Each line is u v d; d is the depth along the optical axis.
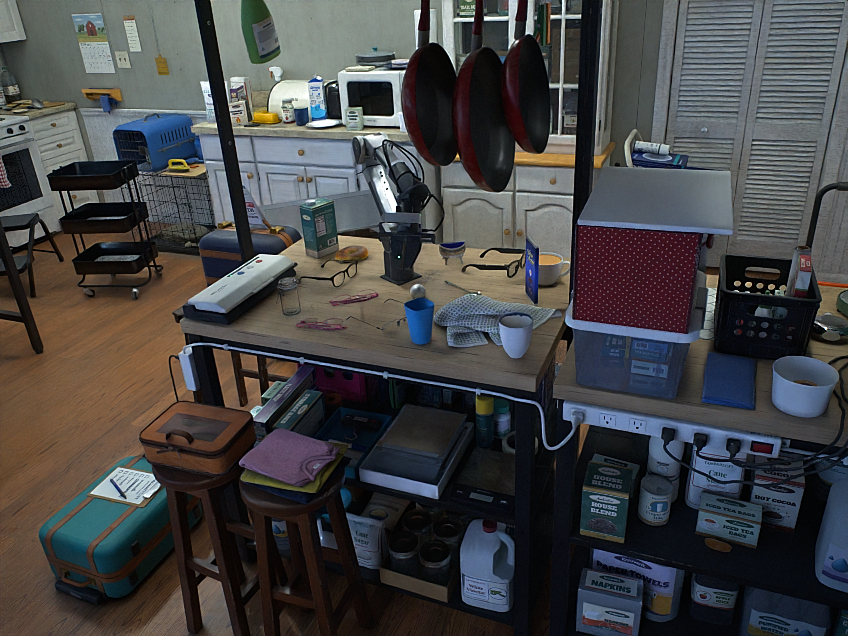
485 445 2.032
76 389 3.364
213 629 2.090
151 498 2.308
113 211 4.379
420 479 1.936
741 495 1.815
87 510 2.278
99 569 2.142
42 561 2.375
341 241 2.393
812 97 3.619
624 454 1.988
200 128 4.248
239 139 4.216
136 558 2.212
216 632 2.080
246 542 2.273
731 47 3.660
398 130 3.841
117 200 5.662
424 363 1.657
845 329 1.605
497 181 1.743
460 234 4.111
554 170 3.728
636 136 3.790
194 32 4.717
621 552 1.680
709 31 3.665
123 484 2.379
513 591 1.973
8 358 3.683
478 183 1.604
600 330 1.412
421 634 2.034
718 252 4.128
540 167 3.754
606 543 1.695
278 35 4.490
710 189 1.432
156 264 4.766
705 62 3.727
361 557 2.132
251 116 4.295
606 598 1.820
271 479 1.671
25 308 3.589
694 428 1.436
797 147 3.742
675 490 1.786
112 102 5.212
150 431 1.800
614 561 1.896
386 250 2.026
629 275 1.335
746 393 1.442
